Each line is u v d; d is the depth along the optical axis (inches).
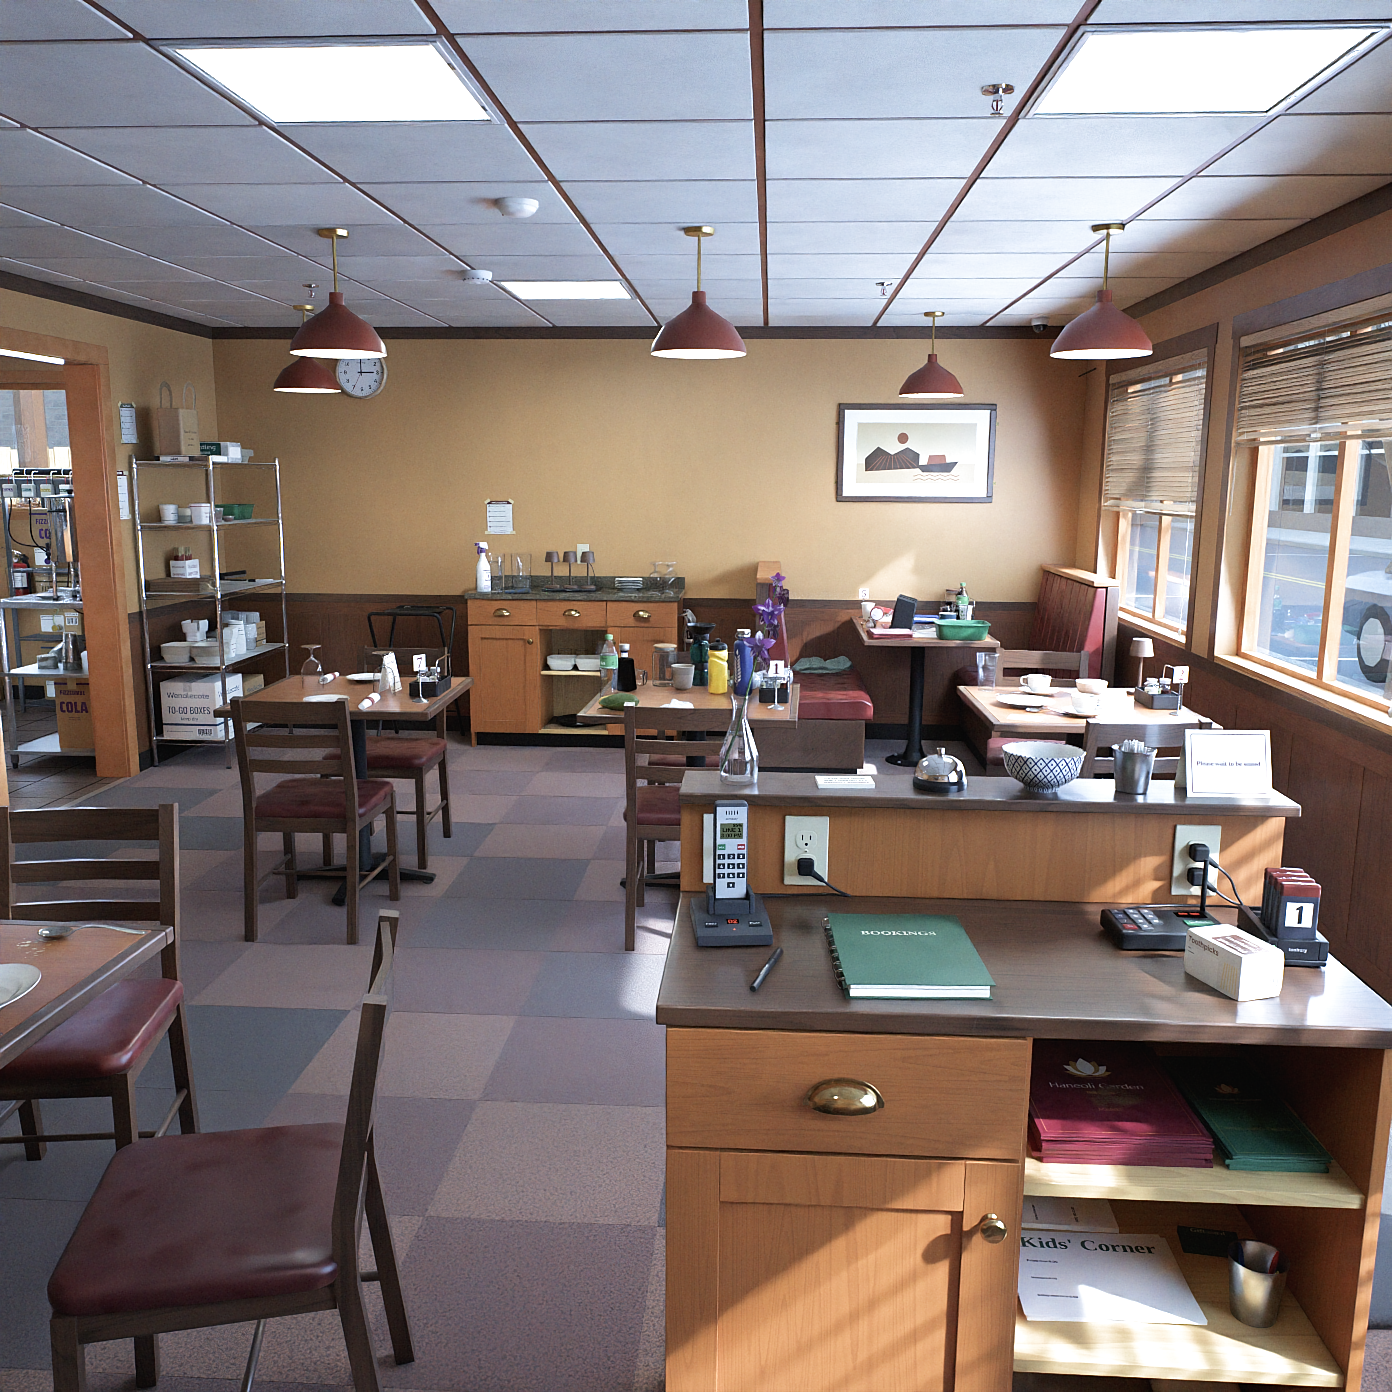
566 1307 92.63
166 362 265.66
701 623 192.40
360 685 189.64
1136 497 238.60
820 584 288.22
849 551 286.45
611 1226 102.66
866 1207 63.39
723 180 141.78
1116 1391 76.57
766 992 63.47
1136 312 238.71
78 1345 67.42
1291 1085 71.17
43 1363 86.48
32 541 318.35
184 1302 67.72
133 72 104.38
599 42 96.53
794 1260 64.18
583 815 226.55
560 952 161.49
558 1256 98.67
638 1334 89.77
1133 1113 66.98
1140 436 235.91
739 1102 62.45
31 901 179.41
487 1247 99.77
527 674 278.25
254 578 296.43
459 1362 86.83
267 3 88.81
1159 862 76.51
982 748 259.90
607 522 288.75
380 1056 73.89
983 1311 63.68
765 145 126.39
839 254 188.05
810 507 285.21
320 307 251.57
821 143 125.39
